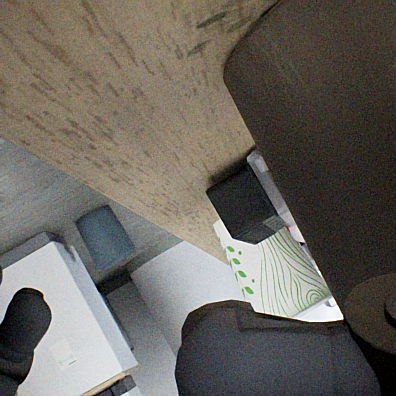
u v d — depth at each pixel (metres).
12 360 0.256
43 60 0.281
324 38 0.336
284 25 0.346
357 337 0.086
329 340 0.087
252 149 0.644
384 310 0.088
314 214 0.363
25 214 5.214
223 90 0.438
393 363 0.084
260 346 0.086
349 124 0.334
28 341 0.254
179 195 0.662
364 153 0.332
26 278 5.866
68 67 0.298
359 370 0.085
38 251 5.875
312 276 0.927
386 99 0.323
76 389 5.788
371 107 0.327
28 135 0.342
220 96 0.446
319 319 10.376
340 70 0.333
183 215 0.771
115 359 5.787
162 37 0.320
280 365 0.085
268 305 0.918
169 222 0.766
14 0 0.233
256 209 0.647
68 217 5.938
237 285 9.788
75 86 0.319
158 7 0.291
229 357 0.086
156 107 0.402
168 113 0.423
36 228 5.728
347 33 0.330
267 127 0.372
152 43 0.320
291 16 0.343
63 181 4.965
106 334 5.879
